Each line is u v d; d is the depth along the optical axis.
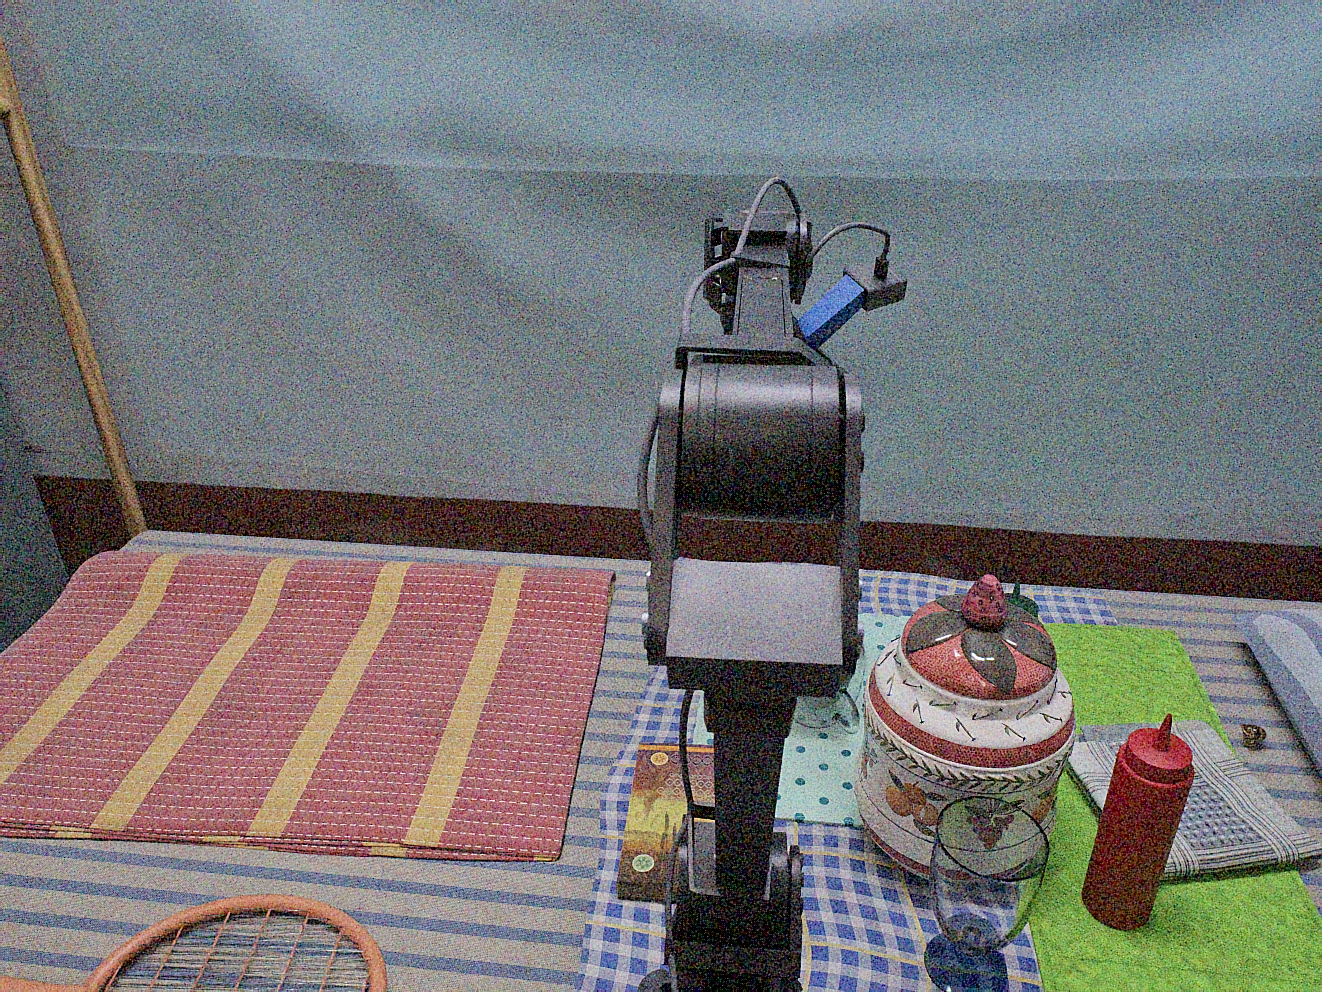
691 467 0.412
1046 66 1.085
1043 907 0.859
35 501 1.504
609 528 1.436
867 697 0.866
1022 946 0.831
